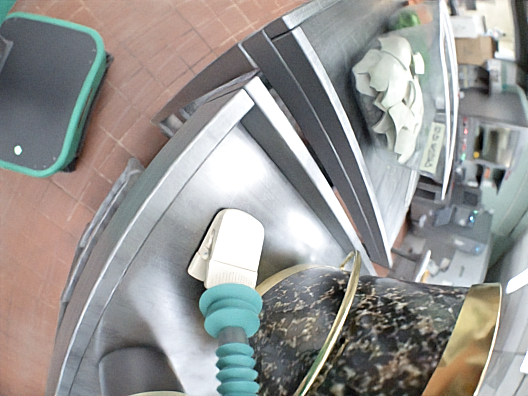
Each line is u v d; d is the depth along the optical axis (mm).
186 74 798
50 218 542
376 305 93
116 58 579
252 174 146
